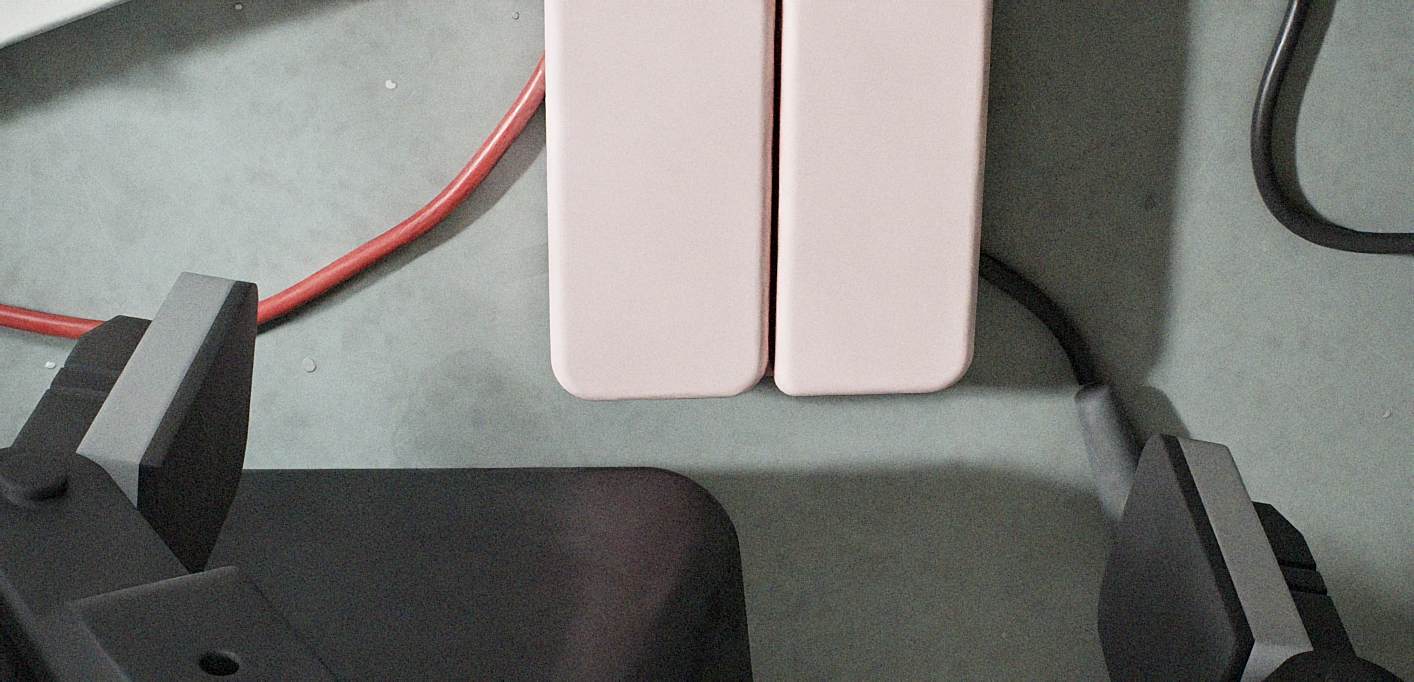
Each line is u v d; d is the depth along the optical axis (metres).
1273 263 0.336
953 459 0.345
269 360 0.329
